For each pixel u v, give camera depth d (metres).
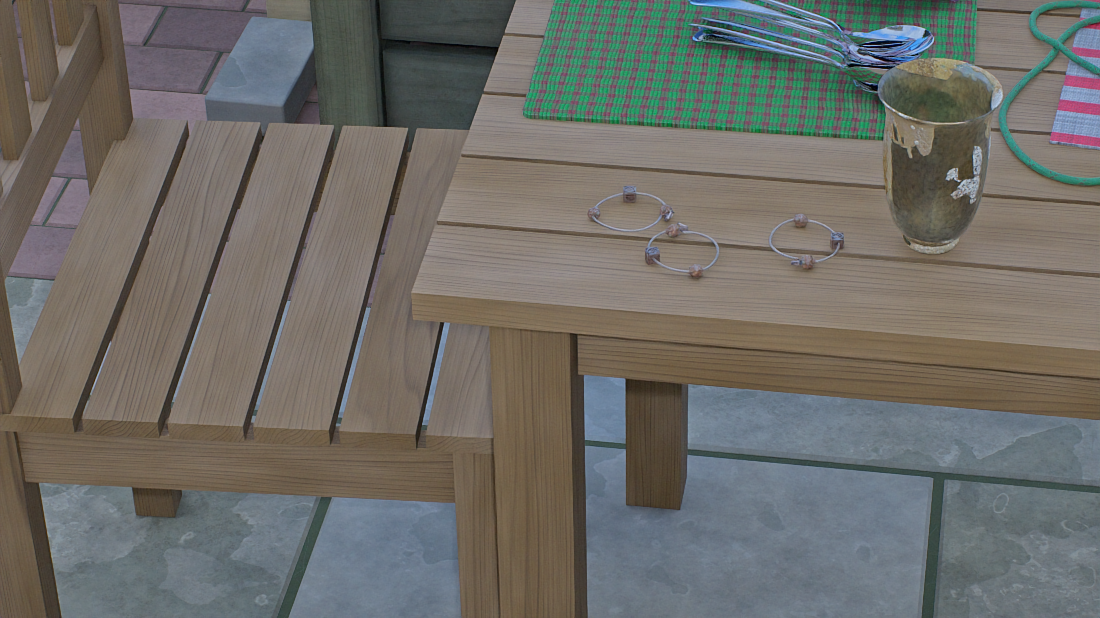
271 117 3.264
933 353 1.725
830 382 1.824
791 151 1.894
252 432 2.137
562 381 1.841
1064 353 1.708
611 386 2.874
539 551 1.936
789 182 1.863
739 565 2.640
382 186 2.380
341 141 2.441
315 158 2.419
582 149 1.902
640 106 1.940
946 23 2.025
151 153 2.431
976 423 2.810
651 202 1.846
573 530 1.919
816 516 2.697
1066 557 2.641
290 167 2.408
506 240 1.813
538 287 1.769
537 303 1.755
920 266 1.779
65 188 3.210
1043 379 1.792
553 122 1.931
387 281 2.264
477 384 2.148
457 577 2.634
